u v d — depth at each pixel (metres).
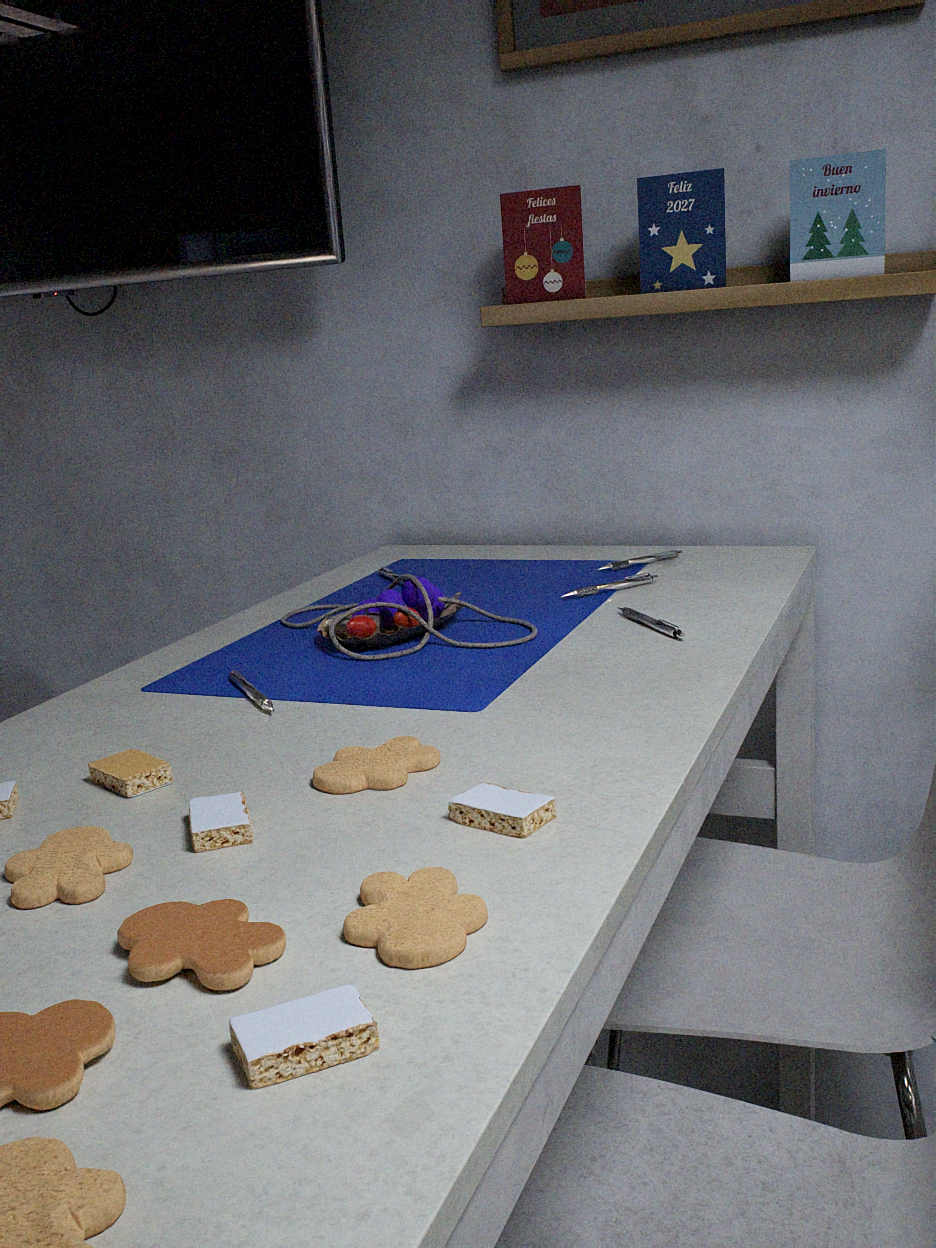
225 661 1.199
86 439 1.919
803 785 1.565
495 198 1.591
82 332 1.868
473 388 1.672
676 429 1.589
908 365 1.471
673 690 1.007
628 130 1.511
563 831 0.752
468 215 1.610
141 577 1.953
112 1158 0.484
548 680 1.060
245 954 0.609
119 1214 0.449
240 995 0.595
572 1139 1.040
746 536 1.595
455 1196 0.458
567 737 0.916
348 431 1.755
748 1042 1.794
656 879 0.765
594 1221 0.954
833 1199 0.981
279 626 1.323
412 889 0.666
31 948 0.658
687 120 1.484
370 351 1.710
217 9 1.544
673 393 1.578
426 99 1.588
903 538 1.526
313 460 1.788
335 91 1.628
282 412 1.784
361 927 0.632
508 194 1.494
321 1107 0.505
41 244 1.728
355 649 1.205
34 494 1.983
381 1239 0.430
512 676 1.075
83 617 2.016
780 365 1.522
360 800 0.827
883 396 1.490
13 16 1.647
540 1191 0.986
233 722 1.014
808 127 1.439
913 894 1.432
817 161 1.364
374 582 1.508
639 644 1.149
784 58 1.428
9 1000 0.607
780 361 1.521
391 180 1.633
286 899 0.692
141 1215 0.451
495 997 0.576
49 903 0.708
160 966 0.605
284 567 1.854
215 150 1.596
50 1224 0.432
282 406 1.782
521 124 1.554
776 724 1.558
